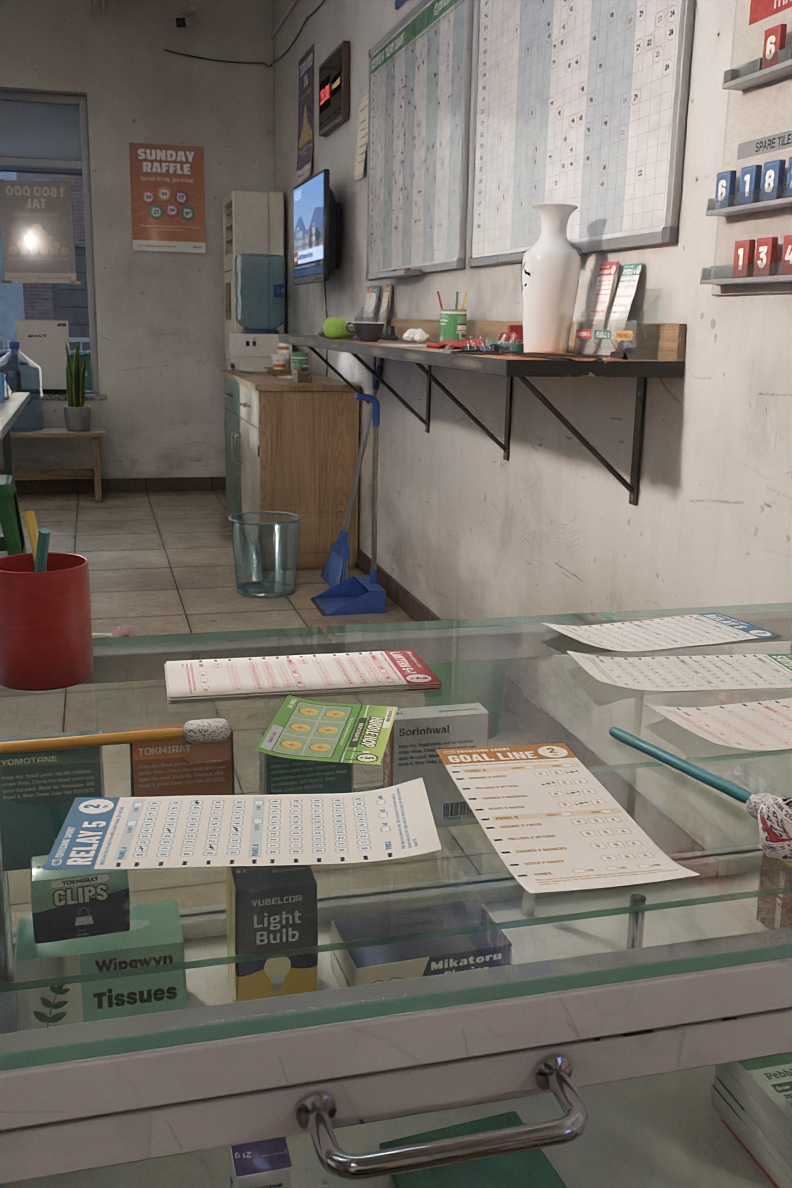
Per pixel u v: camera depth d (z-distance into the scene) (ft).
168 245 21.424
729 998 1.561
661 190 7.034
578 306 8.429
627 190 7.474
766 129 5.969
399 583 13.835
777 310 5.992
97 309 21.407
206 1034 1.368
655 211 7.119
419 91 11.958
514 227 9.474
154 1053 1.354
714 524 6.698
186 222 21.432
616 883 1.683
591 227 8.031
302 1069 1.411
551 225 7.708
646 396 7.453
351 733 2.327
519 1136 1.385
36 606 2.503
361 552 15.659
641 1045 1.553
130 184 21.039
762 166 6.018
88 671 2.631
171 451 22.387
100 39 20.341
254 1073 1.395
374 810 1.949
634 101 7.327
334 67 15.613
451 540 11.722
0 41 19.942
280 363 18.344
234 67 21.025
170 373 22.029
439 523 12.109
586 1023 1.508
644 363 6.876
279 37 20.418
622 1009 1.518
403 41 12.464
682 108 6.772
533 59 8.924
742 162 6.199
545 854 1.809
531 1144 1.386
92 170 20.816
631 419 7.675
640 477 7.585
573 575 8.731
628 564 7.812
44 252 21.356
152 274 21.513
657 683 2.684
